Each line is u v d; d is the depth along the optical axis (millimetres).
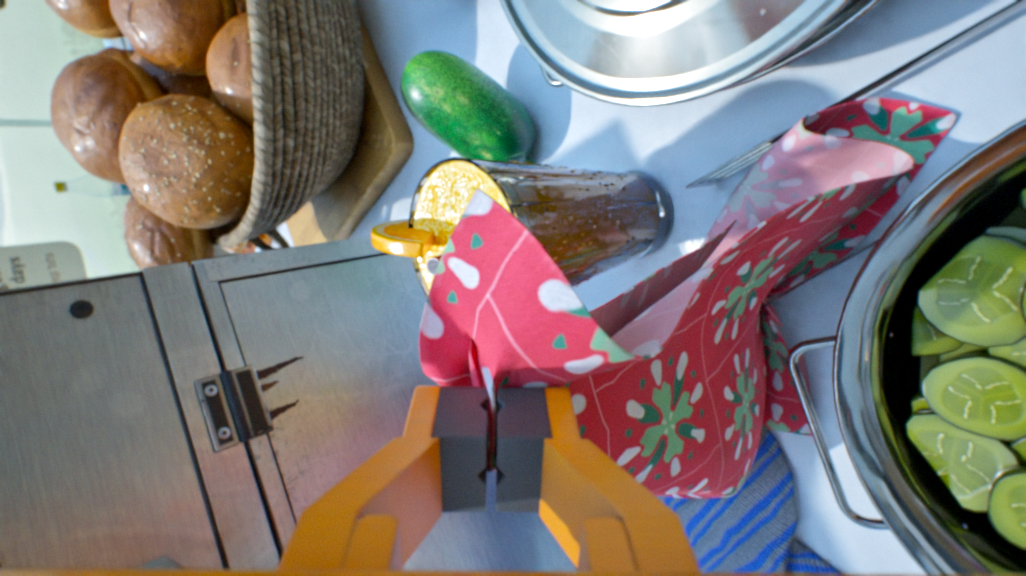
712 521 268
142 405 249
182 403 258
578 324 87
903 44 191
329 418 300
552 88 314
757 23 164
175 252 441
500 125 296
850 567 238
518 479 89
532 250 90
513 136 301
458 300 105
